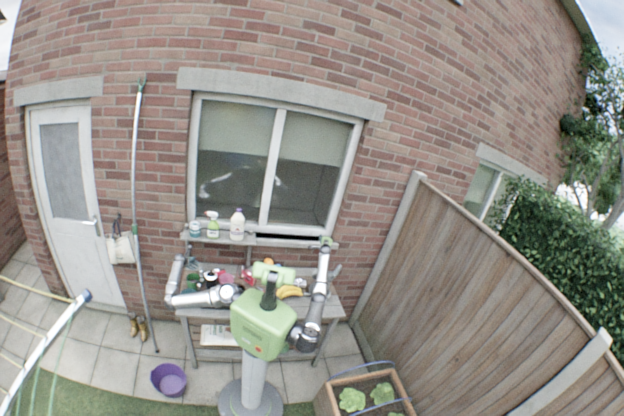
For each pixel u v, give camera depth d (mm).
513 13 1307
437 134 1822
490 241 1223
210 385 1732
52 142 1413
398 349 1885
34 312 1425
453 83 1620
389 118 1678
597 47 1299
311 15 1222
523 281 969
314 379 2034
